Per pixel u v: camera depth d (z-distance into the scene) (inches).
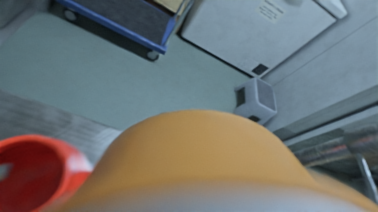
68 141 9.35
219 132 2.18
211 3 56.18
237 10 56.82
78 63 45.63
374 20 47.35
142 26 52.20
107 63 49.48
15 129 8.55
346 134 9.09
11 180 7.50
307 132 59.66
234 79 72.99
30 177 7.88
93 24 52.97
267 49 66.14
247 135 2.24
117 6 51.09
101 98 44.47
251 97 60.75
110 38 53.60
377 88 42.69
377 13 47.31
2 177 3.85
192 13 63.10
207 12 58.51
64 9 47.18
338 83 49.50
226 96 66.23
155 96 52.04
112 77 48.34
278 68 72.07
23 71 39.02
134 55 54.98
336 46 54.03
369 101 46.24
